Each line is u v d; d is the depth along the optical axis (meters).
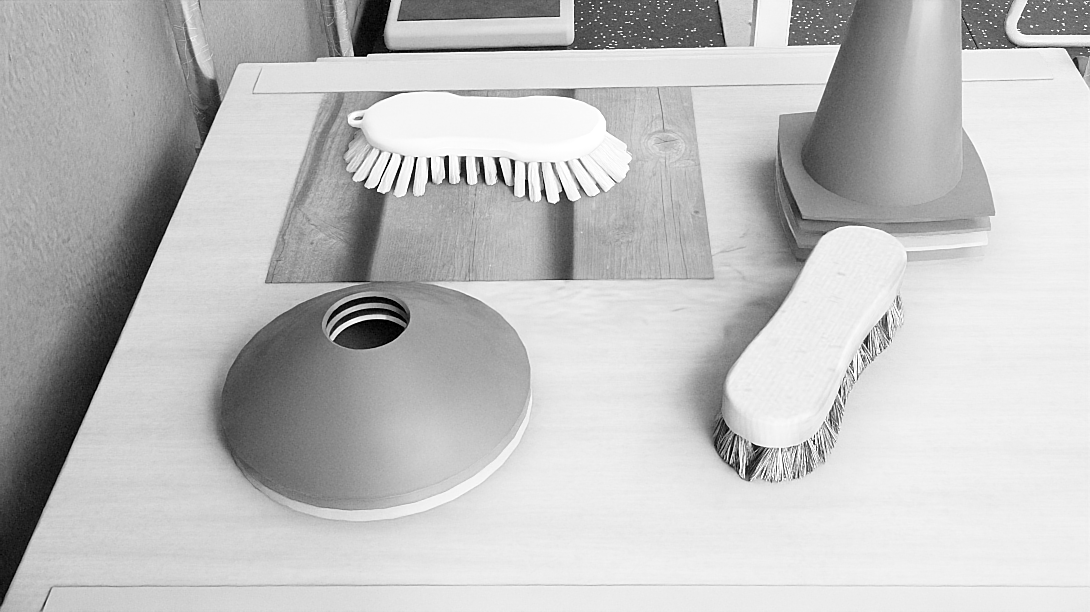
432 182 0.936
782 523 0.675
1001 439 0.717
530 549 0.668
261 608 0.642
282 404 0.700
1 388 0.785
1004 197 0.898
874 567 0.651
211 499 0.703
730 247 0.865
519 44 1.776
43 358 0.844
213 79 1.062
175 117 1.112
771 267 0.846
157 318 0.827
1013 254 0.848
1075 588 0.635
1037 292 0.816
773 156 0.950
